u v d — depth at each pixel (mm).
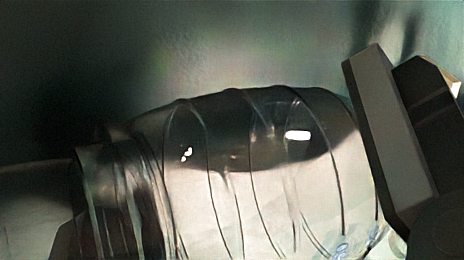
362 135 79
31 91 98
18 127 101
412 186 69
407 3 113
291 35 109
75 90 101
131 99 105
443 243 59
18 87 97
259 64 110
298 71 114
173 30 101
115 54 100
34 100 99
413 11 115
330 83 118
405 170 71
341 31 112
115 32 98
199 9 100
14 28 92
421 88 86
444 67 125
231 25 104
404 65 91
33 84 98
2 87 96
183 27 101
